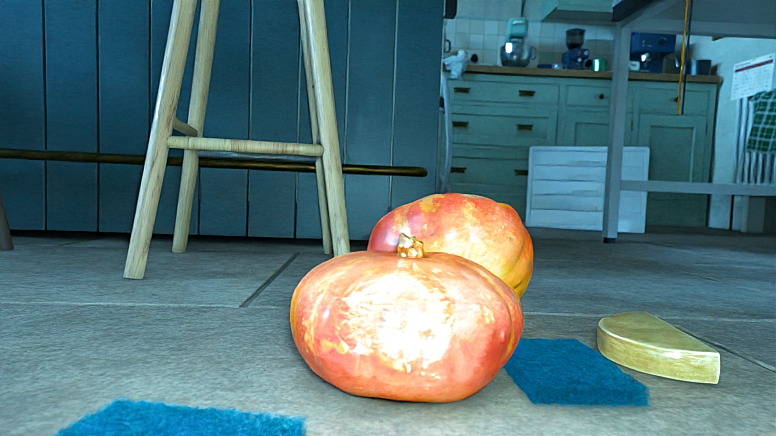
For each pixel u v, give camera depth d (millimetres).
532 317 640
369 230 1322
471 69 3061
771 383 444
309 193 1307
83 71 1258
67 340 484
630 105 3164
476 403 371
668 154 3204
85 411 338
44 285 727
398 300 337
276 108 1290
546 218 2444
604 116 3158
